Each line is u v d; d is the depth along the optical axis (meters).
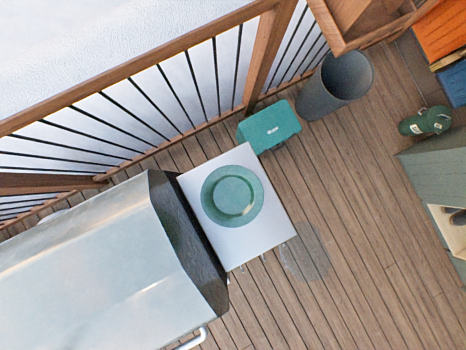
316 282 1.577
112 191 0.465
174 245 0.411
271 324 1.557
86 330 0.389
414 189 1.620
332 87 1.453
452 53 1.344
